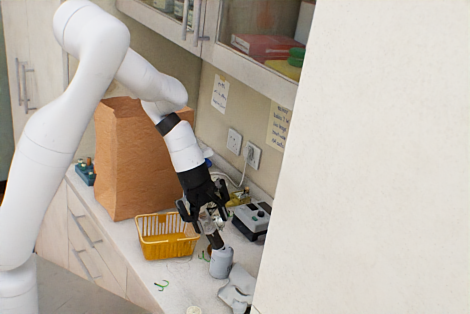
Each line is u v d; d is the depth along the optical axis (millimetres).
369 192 634
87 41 734
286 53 1203
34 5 1714
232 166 1850
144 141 1411
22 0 1825
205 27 1195
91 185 1654
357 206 655
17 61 1912
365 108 615
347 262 690
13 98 2258
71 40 747
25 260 897
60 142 801
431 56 531
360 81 614
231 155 1857
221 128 1880
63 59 1579
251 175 1773
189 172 1095
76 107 782
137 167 1441
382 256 636
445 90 525
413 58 549
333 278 719
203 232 1142
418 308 605
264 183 1718
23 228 854
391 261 625
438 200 555
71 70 1610
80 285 1221
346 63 628
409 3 541
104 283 1638
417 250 590
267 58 1178
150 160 1459
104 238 1556
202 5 1188
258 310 907
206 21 1187
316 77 675
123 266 1457
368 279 663
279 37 1254
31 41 1832
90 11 749
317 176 708
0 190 3004
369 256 654
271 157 1659
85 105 791
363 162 633
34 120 794
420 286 596
